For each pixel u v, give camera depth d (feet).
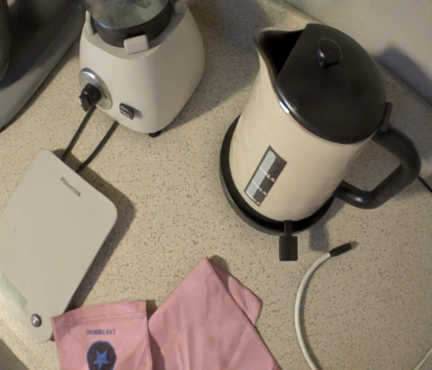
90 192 1.381
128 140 1.532
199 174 1.492
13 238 1.304
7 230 1.313
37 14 1.540
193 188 1.471
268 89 0.873
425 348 1.240
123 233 1.399
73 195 1.375
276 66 1.103
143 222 1.418
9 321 1.238
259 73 0.964
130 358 1.183
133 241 1.391
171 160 1.508
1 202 1.414
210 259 1.379
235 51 1.713
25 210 1.346
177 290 1.292
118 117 1.446
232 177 1.381
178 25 1.211
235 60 1.693
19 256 1.281
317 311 1.317
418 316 1.297
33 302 1.224
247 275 1.363
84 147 1.516
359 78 0.816
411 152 0.822
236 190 1.381
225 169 1.438
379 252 1.401
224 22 1.720
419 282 1.352
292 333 1.287
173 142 1.536
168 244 1.393
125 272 1.348
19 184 1.381
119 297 1.314
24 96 1.513
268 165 1.035
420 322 1.287
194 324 1.275
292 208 1.190
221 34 1.749
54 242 1.310
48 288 1.248
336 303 1.328
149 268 1.358
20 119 1.558
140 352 1.198
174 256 1.378
